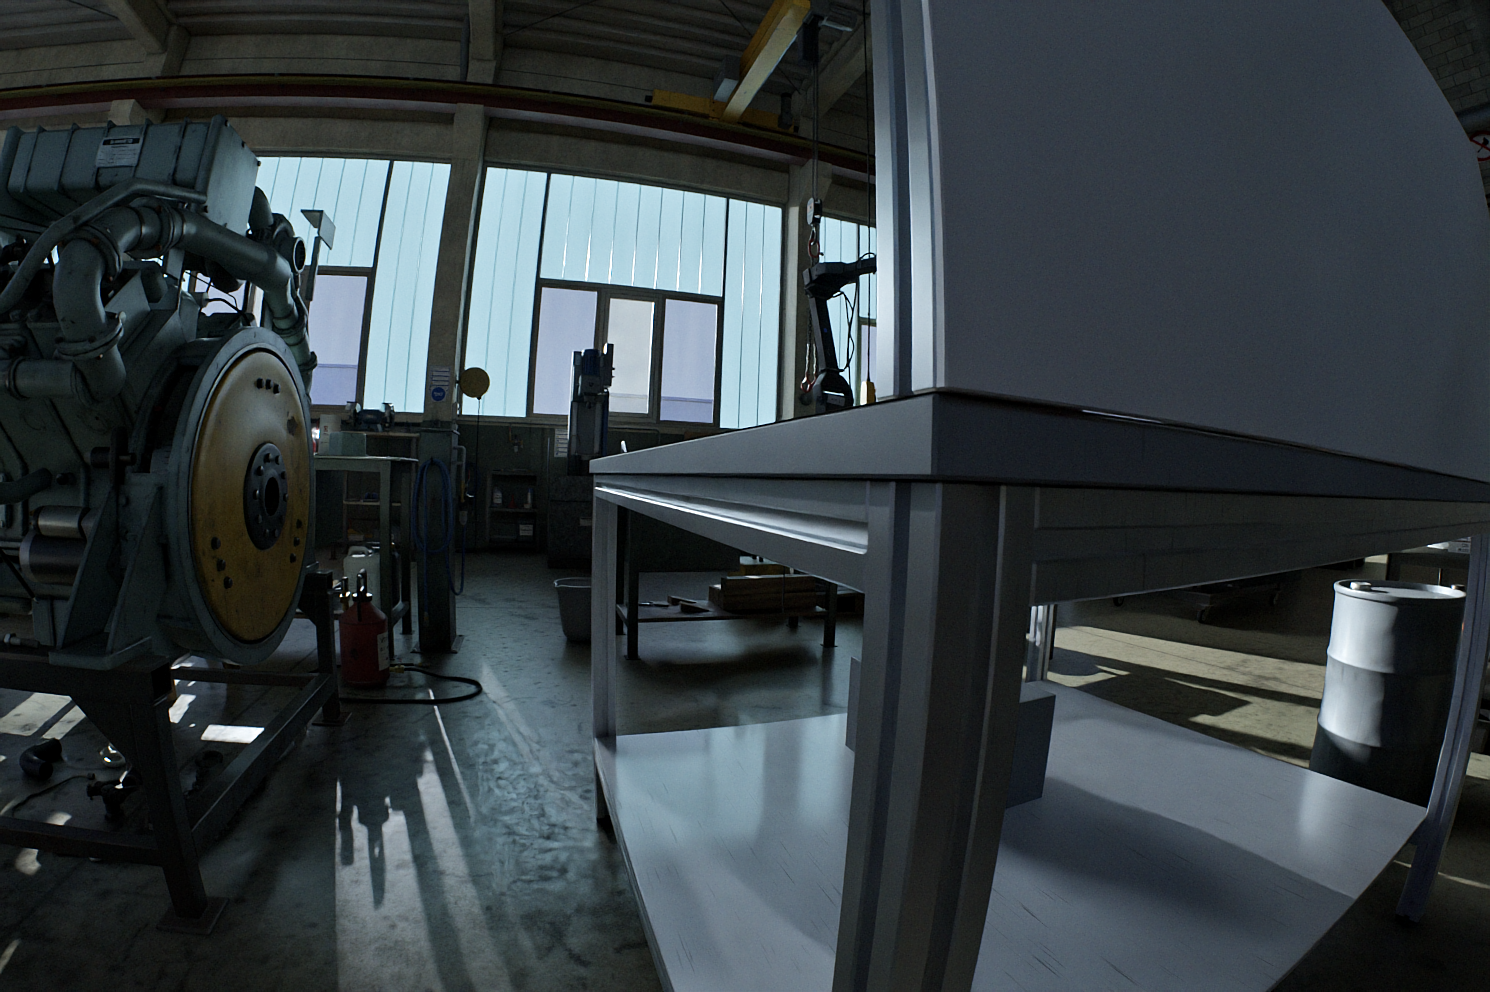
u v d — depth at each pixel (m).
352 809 1.238
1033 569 0.234
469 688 2.189
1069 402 0.218
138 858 0.703
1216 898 0.676
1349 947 0.697
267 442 1.249
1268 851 0.759
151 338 0.909
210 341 1.066
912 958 0.219
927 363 0.208
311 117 5.494
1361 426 0.335
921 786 0.217
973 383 0.202
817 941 0.692
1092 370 0.223
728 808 1.052
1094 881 0.775
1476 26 2.774
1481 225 0.624
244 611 1.131
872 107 7.543
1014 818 0.992
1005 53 0.210
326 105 5.227
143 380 0.890
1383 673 1.104
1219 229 0.262
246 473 1.137
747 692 2.381
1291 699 1.980
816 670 2.698
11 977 0.450
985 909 0.232
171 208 0.839
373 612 2.088
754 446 0.368
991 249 0.205
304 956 0.744
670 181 7.023
